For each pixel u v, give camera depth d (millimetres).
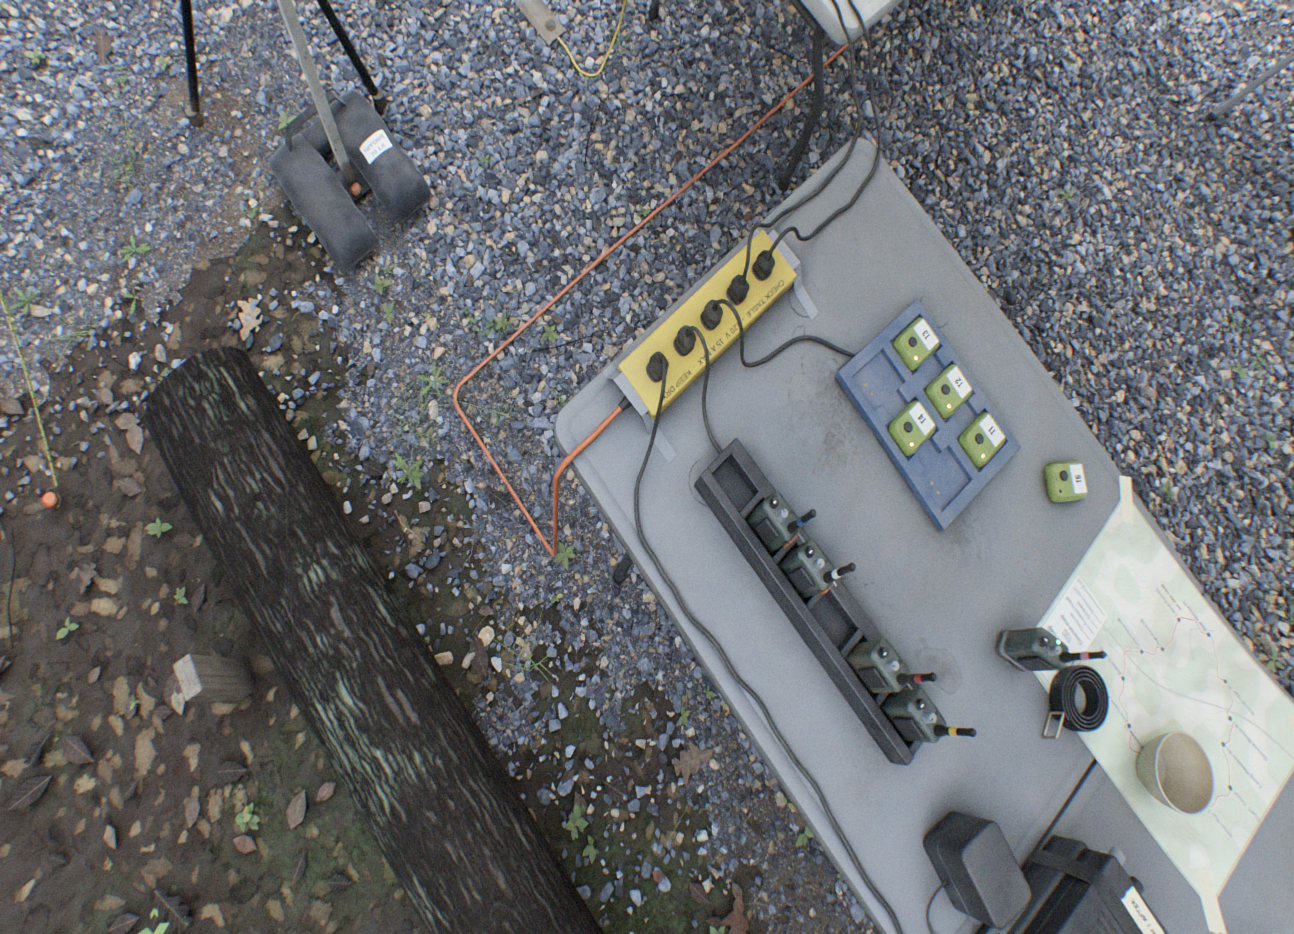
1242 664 1224
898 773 1119
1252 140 2479
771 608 1155
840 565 1184
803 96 2290
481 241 2056
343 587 1550
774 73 2299
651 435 1136
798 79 2297
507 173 2113
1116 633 1210
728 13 2335
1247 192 2424
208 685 1499
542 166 2126
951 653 1172
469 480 1894
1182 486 2134
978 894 979
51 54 2038
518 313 2021
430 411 1920
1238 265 2352
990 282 2212
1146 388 2192
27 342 1841
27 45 2032
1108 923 968
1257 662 1229
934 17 2431
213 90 2071
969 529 1224
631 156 2168
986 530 1227
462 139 2118
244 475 1568
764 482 1149
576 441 1182
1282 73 2557
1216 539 2114
